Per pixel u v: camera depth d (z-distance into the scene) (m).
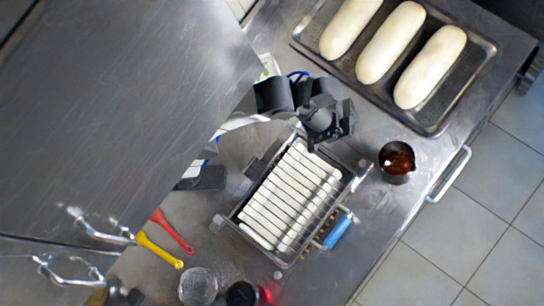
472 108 1.619
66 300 1.067
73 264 1.008
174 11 0.808
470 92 1.609
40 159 0.766
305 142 1.686
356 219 1.617
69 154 0.810
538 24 1.850
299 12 1.783
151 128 0.946
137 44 0.786
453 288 2.349
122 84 0.812
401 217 1.594
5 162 0.715
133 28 0.759
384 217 1.603
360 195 1.629
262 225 1.659
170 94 0.930
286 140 1.671
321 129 1.305
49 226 0.877
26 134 0.715
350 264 1.594
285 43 1.770
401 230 2.219
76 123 0.782
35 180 0.784
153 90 0.884
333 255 1.608
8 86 0.646
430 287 2.367
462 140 1.606
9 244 0.823
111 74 0.779
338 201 1.601
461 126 1.614
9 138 0.696
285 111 1.192
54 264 0.956
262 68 1.150
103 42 0.728
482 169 2.425
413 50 1.683
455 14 1.685
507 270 2.324
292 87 1.234
